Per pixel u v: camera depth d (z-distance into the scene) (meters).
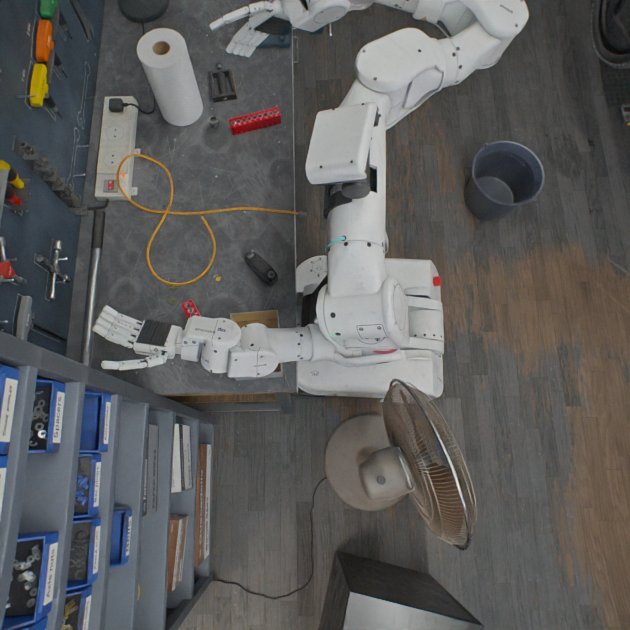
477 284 2.237
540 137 2.443
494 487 2.009
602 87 2.525
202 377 1.270
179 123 1.450
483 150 2.164
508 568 1.930
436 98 2.494
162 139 1.451
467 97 2.498
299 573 1.916
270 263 1.354
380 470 1.233
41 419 0.752
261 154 1.442
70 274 1.301
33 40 1.137
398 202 2.340
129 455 1.096
